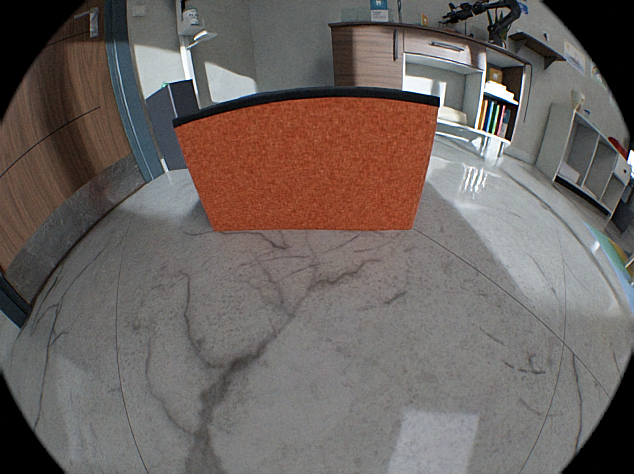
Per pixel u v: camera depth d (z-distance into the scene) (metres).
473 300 0.239
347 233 0.372
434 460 0.100
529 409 0.092
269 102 0.224
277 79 1.286
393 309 0.251
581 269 0.205
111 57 0.283
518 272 0.257
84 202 0.472
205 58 0.786
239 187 0.328
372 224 0.361
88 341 0.196
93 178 0.489
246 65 1.135
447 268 0.290
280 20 0.869
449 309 0.237
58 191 0.329
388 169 0.284
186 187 0.634
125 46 0.303
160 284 0.305
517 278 0.248
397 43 0.624
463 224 0.371
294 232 0.385
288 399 0.178
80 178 0.423
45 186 0.258
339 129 0.248
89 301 0.266
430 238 0.346
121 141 0.570
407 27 0.543
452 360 0.184
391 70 0.775
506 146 0.952
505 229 0.349
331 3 0.694
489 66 0.614
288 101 0.223
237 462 0.117
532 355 0.145
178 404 0.160
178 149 0.747
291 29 0.924
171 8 0.346
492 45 0.375
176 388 0.176
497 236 0.334
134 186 0.722
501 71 0.581
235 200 0.348
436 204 0.432
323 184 0.315
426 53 0.620
